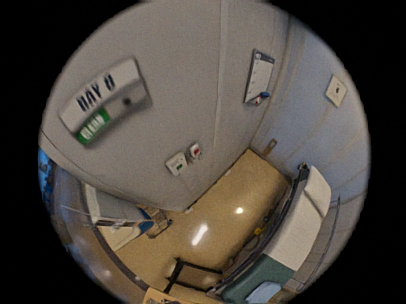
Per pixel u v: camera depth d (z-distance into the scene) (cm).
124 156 24.4
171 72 19.2
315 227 49.3
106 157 19.3
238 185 160.6
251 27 15.5
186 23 9.3
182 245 111.3
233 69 31.8
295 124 98.5
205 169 87.0
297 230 55.7
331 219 55.1
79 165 12.3
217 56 22.9
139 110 20.4
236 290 30.9
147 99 19.1
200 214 138.0
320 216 54.2
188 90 27.0
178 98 26.7
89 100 8.7
